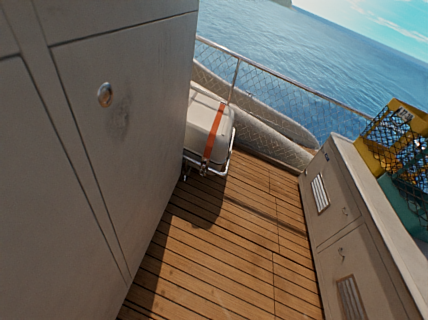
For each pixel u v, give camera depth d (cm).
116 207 39.0
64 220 25.0
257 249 100.4
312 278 98.9
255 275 90.9
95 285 39.3
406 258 62.9
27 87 16.1
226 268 88.9
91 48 21.6
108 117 28.2
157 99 44.8
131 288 72.9
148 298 72.4
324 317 87.7
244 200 120.6
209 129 100.6
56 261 25.6
